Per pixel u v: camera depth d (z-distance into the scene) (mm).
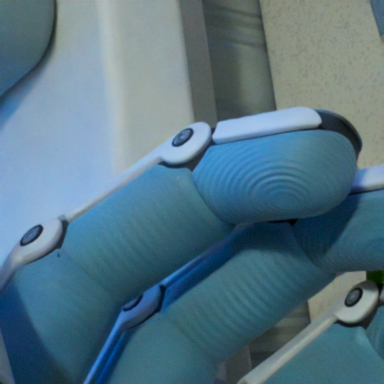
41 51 238
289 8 365
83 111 224
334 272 136
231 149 121
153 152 130
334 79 340
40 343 118
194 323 137
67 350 120
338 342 137
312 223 131
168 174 125
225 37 364
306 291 137
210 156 123
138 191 126
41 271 124
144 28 228
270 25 372
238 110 355
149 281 129
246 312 137
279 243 134
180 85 229
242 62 365
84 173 220
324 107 342
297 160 114
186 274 141
